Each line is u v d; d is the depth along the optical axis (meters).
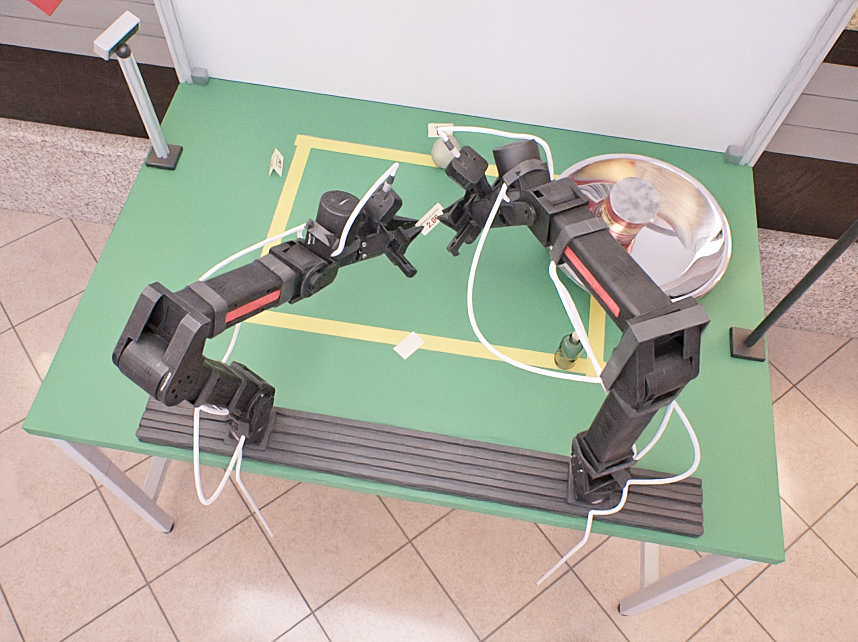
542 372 0.922
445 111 1.586
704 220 1.388
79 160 2.094
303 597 1.835
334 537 1.909
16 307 2.212
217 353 1.282
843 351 2.236
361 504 1.954
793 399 2.151
